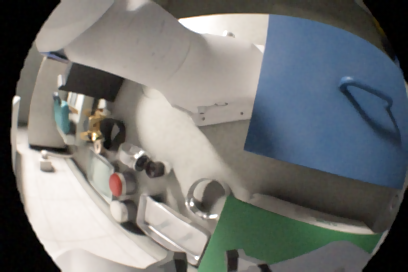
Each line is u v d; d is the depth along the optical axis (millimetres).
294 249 160
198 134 371
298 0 1089
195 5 1604
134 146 433
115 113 518
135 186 440
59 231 228
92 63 171
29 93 678
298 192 274
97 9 64
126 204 422
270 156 189
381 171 118
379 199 180
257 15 332
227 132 344
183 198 375
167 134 408
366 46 128
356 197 216
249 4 1314
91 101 582
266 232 180
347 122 150
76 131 548
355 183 222
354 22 811
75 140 549
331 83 161
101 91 468
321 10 988
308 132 172
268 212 183
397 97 99
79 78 375
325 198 249
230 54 256
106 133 507
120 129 466
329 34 159
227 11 1412
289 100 184
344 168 148
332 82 160
